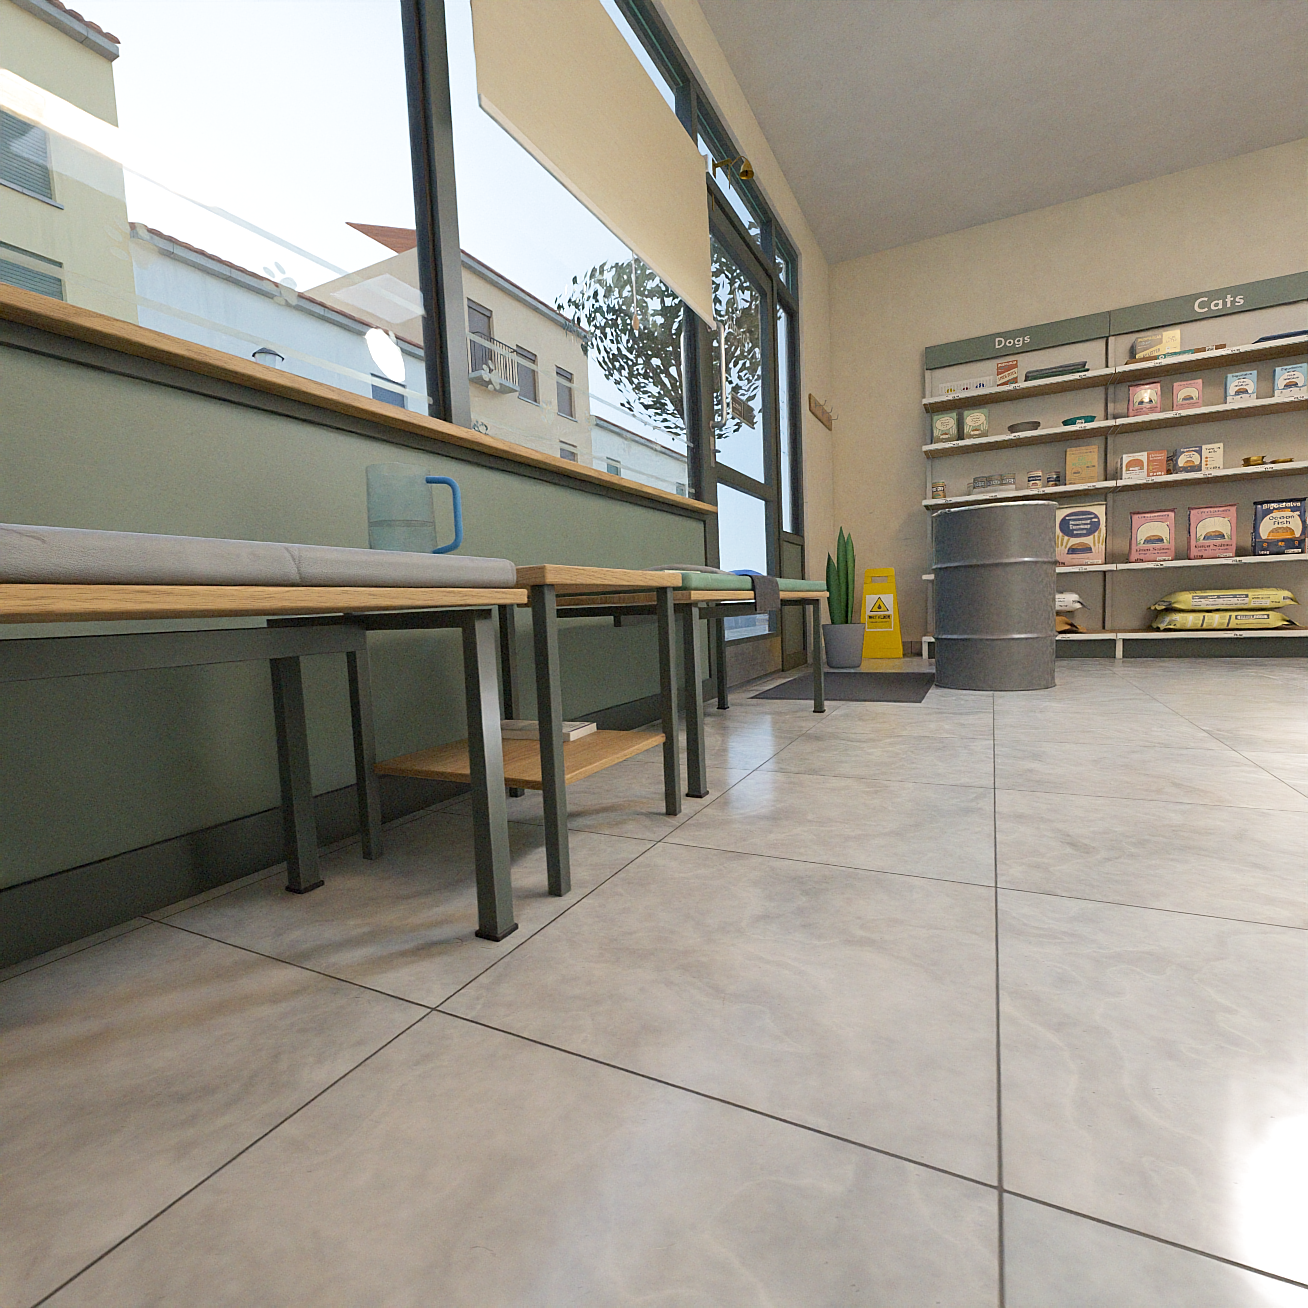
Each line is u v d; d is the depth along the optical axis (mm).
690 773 1347
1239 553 3717
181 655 650
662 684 1220
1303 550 3343
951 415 4060
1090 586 4046
